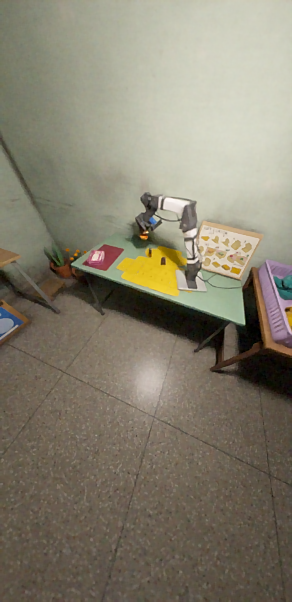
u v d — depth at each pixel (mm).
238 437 1029
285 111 604
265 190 801
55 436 941
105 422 1011
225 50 555
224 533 766
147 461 909
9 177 1240
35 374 1160
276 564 723
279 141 664
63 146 1002
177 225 1123
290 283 851
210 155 778
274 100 594
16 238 1440
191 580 675
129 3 554
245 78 582
